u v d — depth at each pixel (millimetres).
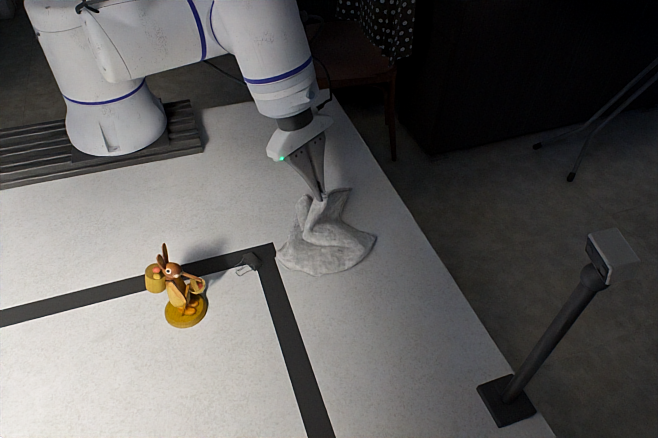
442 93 1905
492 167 2126
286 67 614
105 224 886
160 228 882
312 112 722
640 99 2384
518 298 1638
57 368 688
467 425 647
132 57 621
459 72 1838
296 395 669
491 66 1873
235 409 654
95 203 923
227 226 890
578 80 2116
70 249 842
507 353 1492
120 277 803
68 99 893
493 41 1789
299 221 869
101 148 935
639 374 1454
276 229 888
